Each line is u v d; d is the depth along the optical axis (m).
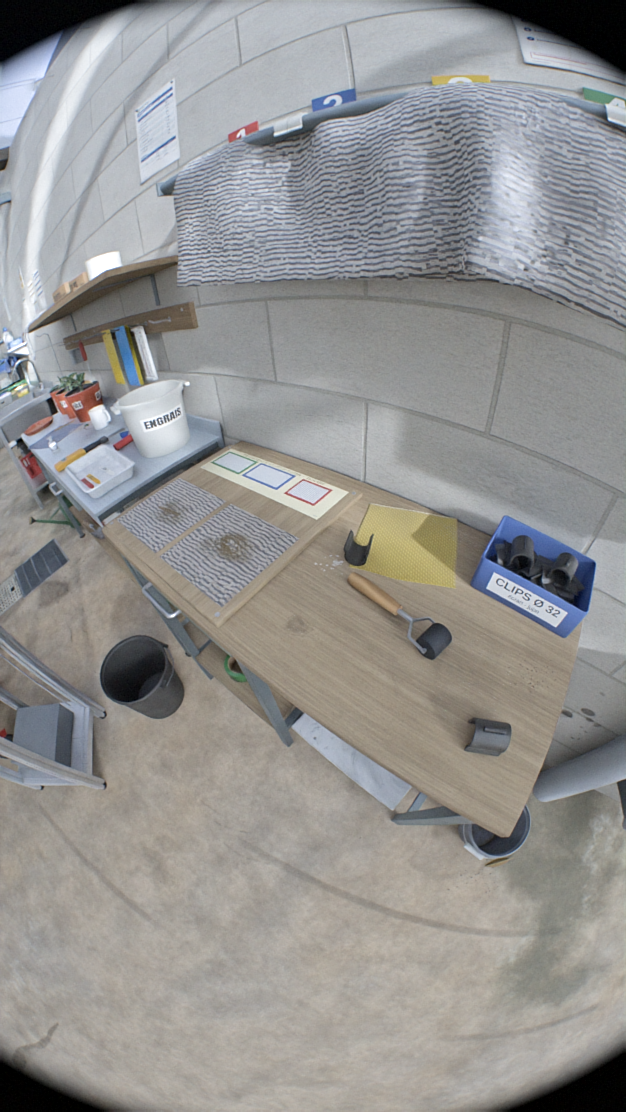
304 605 0.554
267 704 0.788
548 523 0.533
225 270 0.441
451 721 0.401
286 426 0.839
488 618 0.504
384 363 0.561
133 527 0.712
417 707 0.421
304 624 0.528
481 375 0.460
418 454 0.645
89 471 0.965
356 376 0.618
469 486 0.610
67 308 0.864
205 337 0.799
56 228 0.798
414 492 0.712
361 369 0.600
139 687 1.320
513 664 0.443
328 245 0.350
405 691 0.439
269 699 0.783
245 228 0.379
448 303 0.412
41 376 2.262
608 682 0.598
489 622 0.499
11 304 1.817
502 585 0.496
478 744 0.349
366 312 0.509
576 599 0.493
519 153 0.121
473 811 0.314
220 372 0.858
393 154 0.190
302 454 0.869
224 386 0.887
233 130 0.306
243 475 0.815
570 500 0.476
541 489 0.507
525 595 0.472
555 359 0.361
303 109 0.232
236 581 0.581
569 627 0.437
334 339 0.589
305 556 0.629
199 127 0.311
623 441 0.353
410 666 0.464
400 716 0.415
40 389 2.283
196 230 0.412
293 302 0.579
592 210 0.128
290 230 0.371
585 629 0.586
